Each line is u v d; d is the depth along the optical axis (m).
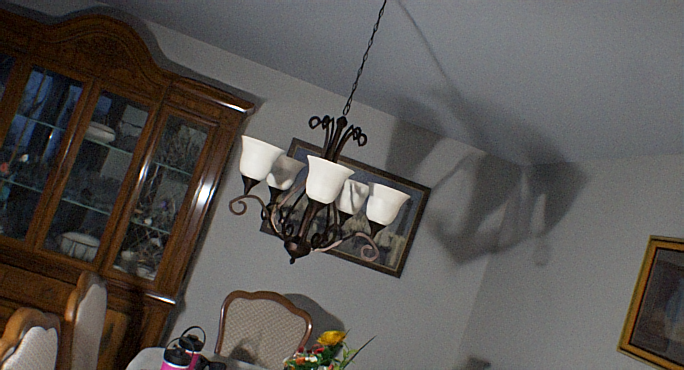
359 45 2.809
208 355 2.762
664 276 2.516
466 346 4.175
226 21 3.220
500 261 4.128
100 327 2.347
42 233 3.425
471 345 4.105
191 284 3.965
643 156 2.983
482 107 3.137
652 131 2.563
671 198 2.677
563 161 3.732
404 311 4.222
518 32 2.026
